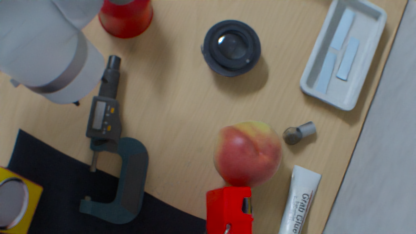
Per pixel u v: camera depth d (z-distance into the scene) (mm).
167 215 645
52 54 438
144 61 648
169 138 650
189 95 657
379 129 630
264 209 669
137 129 643
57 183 621
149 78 648
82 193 627
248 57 637
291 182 672
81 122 630
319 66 686
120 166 637
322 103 689
